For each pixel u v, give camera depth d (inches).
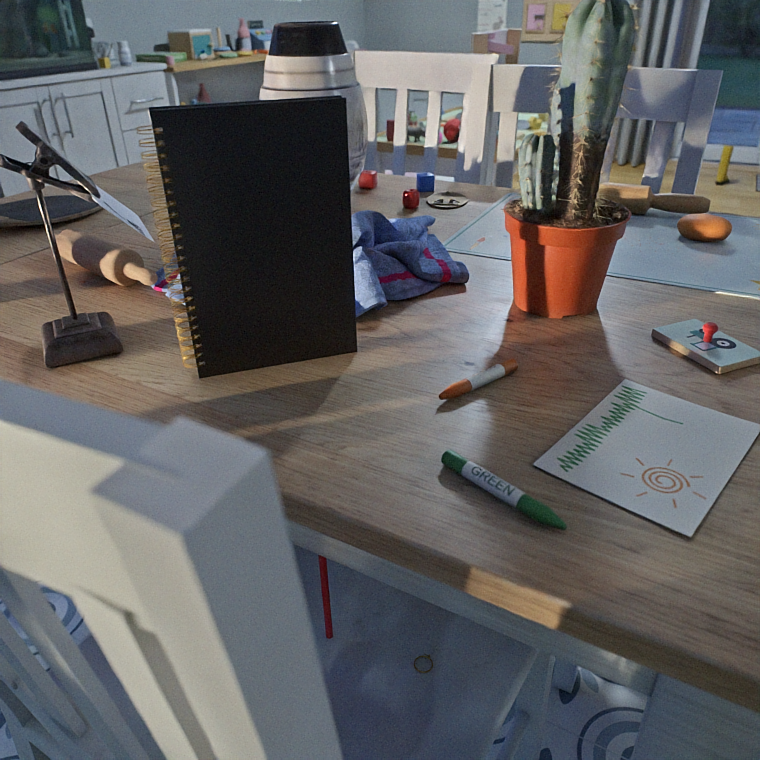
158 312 26.44
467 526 15.47
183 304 27.09
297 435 18.82
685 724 15.17
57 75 101.77
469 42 184.96
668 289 27.46
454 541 15.05
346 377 21.64
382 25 195.19
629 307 25.98
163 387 21.31
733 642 12.59
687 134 40.69
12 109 96.71
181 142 18.09
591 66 20.21
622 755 39.71
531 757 35.33
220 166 18.71
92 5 120.94
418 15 188.61
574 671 42.19
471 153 47.67
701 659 12.35
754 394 20.24
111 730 14.38
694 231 31.90
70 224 37.19
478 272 29.56
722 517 15.57
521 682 24.81
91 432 7.50
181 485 6.67
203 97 140.84
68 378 21.94
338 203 20.33
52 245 21.83
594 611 13.28
